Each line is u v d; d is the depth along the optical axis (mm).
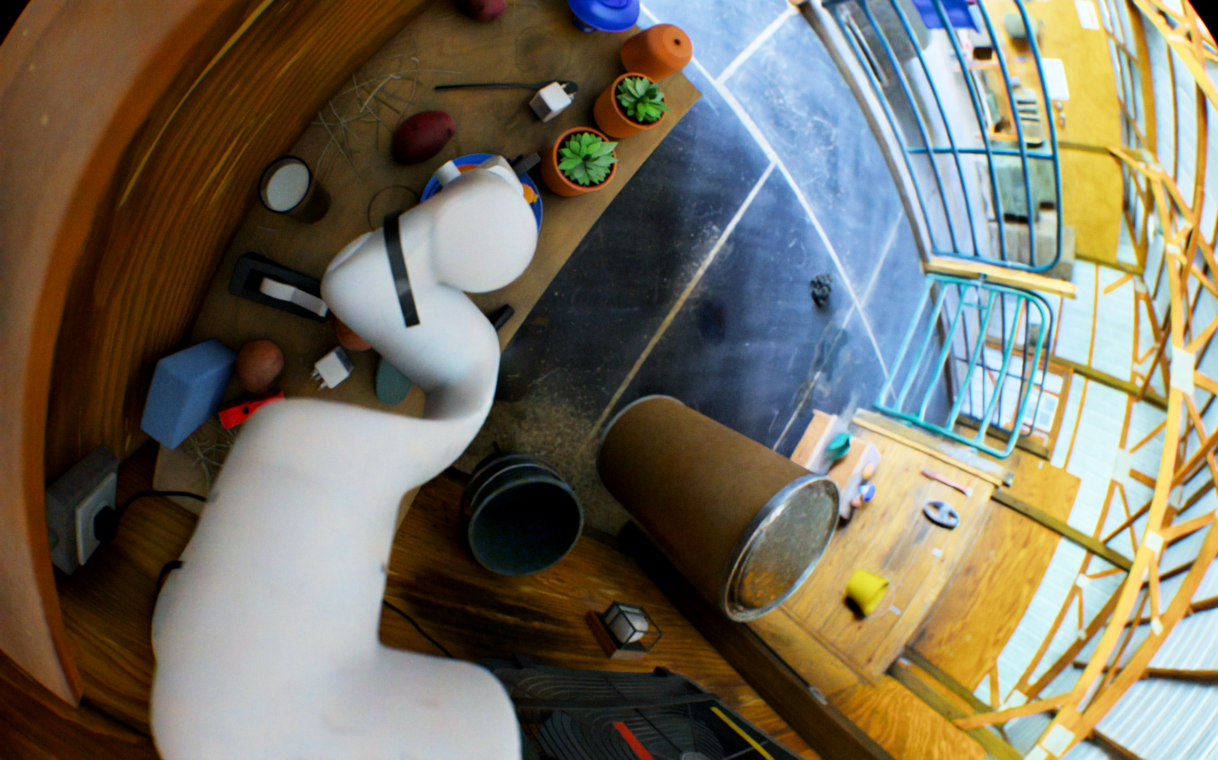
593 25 413
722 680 1098
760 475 1166
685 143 1498
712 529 1150
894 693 1839
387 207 458
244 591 77
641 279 1627
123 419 239
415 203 475
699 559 1185
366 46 321
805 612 2417
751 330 2010
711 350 1923
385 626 571
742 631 1313
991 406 1978
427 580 778
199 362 315
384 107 399
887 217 2366
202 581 71
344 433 132
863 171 2096
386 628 569
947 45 2363
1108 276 2703
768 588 1201
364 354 510
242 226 360
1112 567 1868
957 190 3007
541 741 415
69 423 131
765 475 1159
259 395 439
